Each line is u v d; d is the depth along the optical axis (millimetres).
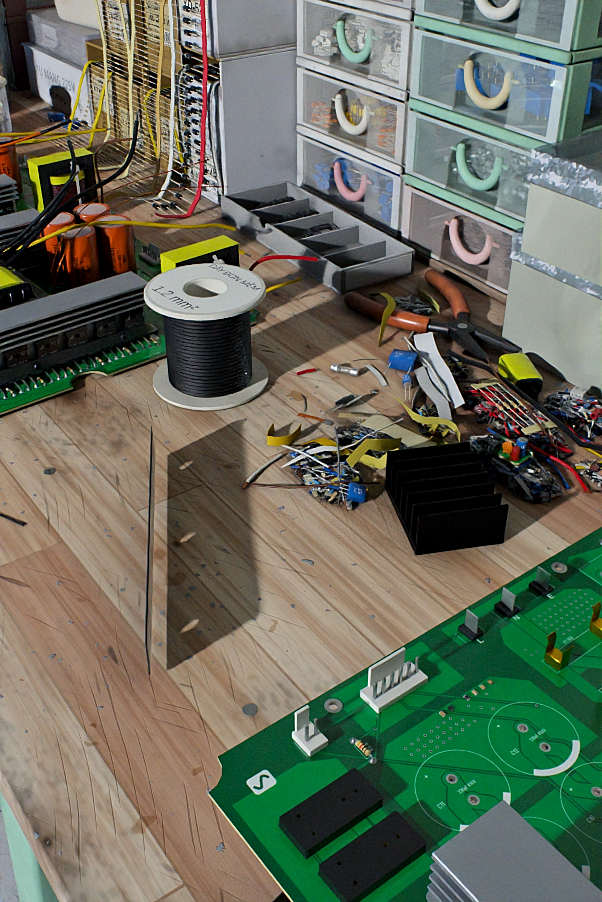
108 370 669
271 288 733
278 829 298
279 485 566
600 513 544
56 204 704
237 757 320
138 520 540
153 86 984
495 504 519
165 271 646
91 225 735
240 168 915
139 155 1057
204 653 457
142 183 991
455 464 539
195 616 478
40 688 440
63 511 546
